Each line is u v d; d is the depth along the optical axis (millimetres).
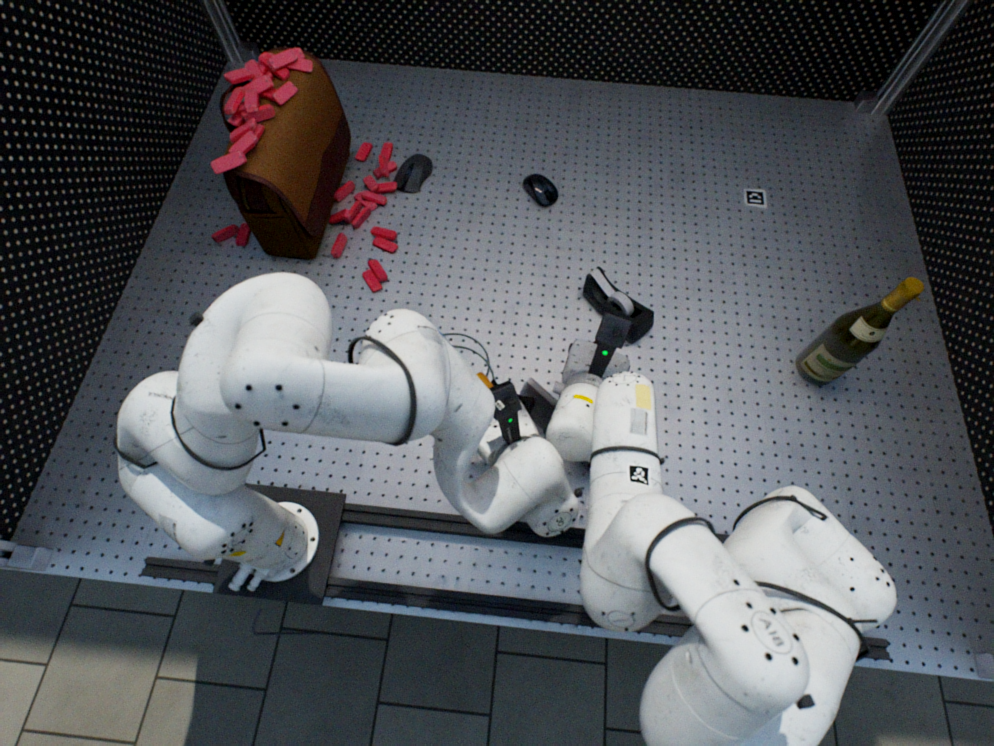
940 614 949
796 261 1247
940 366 1143
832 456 1062
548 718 1499
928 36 1251
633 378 743
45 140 973
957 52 1210
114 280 1167
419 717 1497
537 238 1266
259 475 1035
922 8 1237
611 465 658
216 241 1244
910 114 1346
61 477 1030
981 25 1149
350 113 1422
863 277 1231
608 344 834
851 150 1387
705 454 1061
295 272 1228
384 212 1292
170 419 615
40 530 990
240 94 1032
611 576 520
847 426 1087
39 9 937
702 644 448
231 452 606
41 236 984
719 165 1362
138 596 1613
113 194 1141
